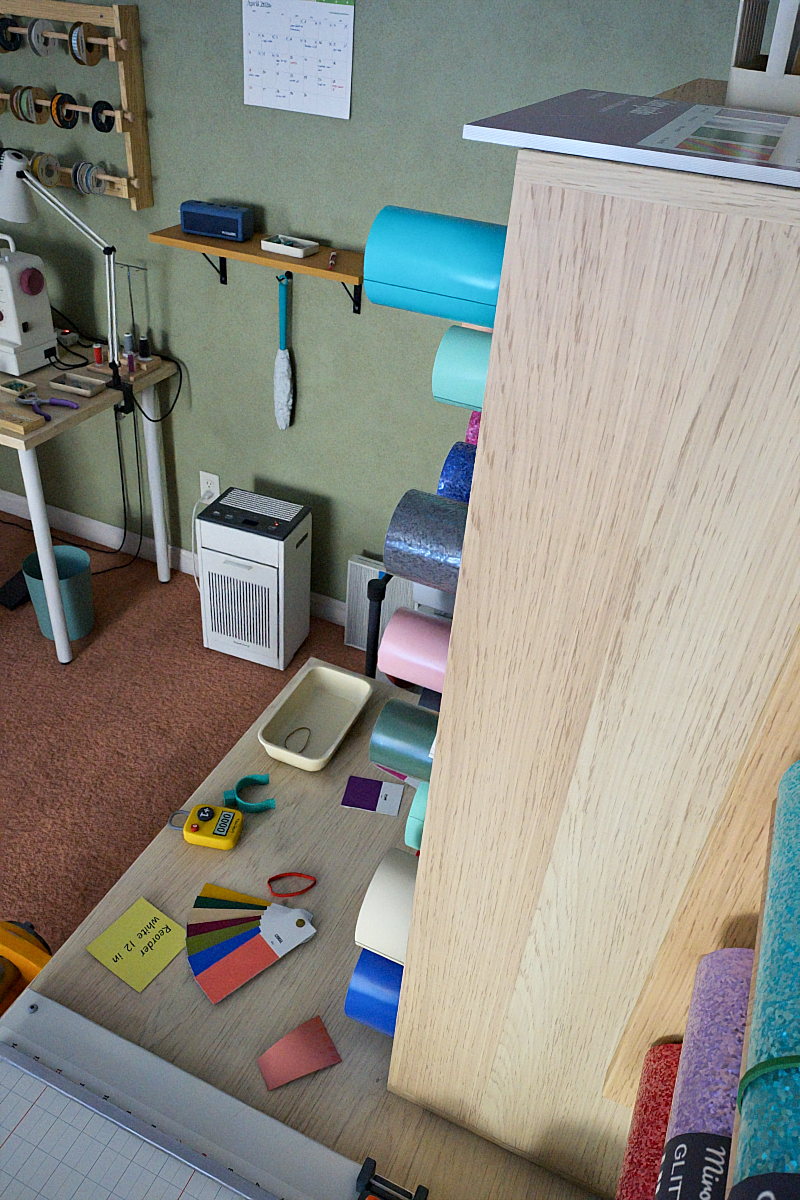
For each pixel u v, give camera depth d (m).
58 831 2.095
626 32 1.715
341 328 2.299
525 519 0.435
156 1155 0.728
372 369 2.323
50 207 2.480
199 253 2.359
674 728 0.463
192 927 0.913
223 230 2.153
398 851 0.759
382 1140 0.765
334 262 2.058
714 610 0.418
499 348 0.396
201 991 0.862
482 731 0.521
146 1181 0.712
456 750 0.538
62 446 2.954
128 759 2.296
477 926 0.619
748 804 0.384
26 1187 0.703
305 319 2.329
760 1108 0.235
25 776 2.224
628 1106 0.537
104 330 2.627
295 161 2.120
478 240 0.404
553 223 0.359
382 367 2.308
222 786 1.075
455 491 0.565
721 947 0.435
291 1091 0.792
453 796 0.561
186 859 0.985
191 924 0.916
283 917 0.926
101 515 3.050
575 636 0.459
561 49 1.775
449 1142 0.767
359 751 1.140
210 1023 0.837
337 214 2.145
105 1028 0.811
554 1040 0.652
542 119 0.390
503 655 0.485
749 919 0.418
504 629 0.476
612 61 1.749
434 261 0.409
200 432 2.676
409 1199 0.704
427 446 2.375
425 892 0.624
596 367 0.382
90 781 2.227
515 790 0.535
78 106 2.187
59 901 1.943
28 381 2.371
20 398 2.242
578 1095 0.676
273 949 0.896
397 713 0.602
